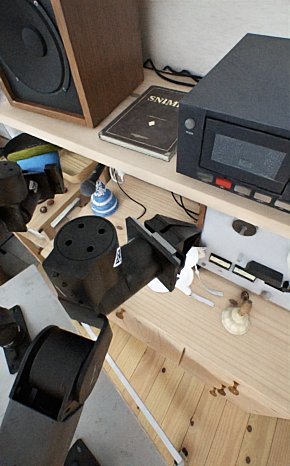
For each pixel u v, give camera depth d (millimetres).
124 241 903
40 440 206
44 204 978
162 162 418
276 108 276
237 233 593
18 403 216
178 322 723
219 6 513
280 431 1131
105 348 258
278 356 659
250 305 594
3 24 420
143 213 973
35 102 519
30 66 467
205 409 1192
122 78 512
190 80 594
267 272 613
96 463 558
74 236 232
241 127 276
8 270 1692
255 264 628
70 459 564
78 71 398
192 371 1088
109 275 240
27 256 1752
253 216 349
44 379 219
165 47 632
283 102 282
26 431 209
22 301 806
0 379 675
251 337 690
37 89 482
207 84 317
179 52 622
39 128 498
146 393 1241
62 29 356
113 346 1379
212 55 586
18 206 466
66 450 228
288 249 539
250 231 553
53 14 358
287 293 661
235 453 1093
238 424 1153
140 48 536
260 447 1101
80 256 216
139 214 976
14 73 481
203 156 333
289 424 1144
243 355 664
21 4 373
